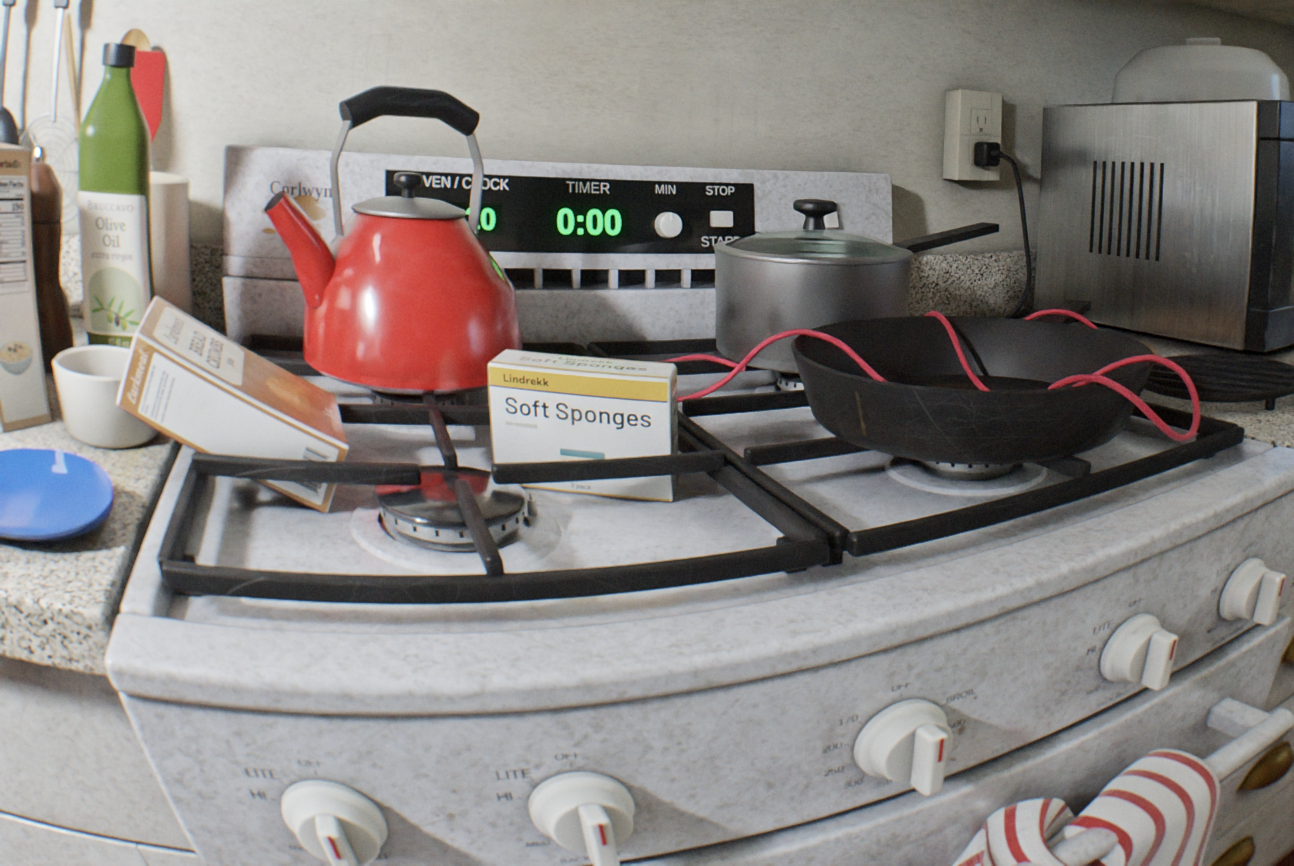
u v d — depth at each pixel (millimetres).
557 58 950
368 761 243
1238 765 442
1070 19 1342
